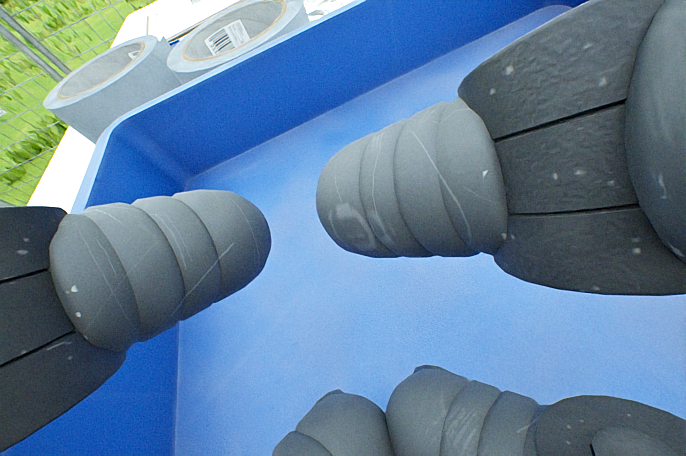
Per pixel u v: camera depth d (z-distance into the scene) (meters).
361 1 0.145
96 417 0.080
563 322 0.085
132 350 0.099
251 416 0.094
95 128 0.224
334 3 0.256
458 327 0.092
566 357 0.080
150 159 0.160
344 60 0.162
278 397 0.095
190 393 0.105
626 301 0.083
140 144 0.156
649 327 0.078
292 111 0.173
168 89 0.238
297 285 0.117
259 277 0.125
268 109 0.168
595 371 0.077
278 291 0.118
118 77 0.209
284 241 0.132
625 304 0.083
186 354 0.114
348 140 0.160
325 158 0.157
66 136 0.297
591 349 0.079
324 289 0.113
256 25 0.230
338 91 0.174
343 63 0.163
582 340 0.081
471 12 0.166
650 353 0.076
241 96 0.158
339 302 0.108
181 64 0.185
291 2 0.192
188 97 0.150
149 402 0.095
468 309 0.094
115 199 0.125
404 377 0.088
